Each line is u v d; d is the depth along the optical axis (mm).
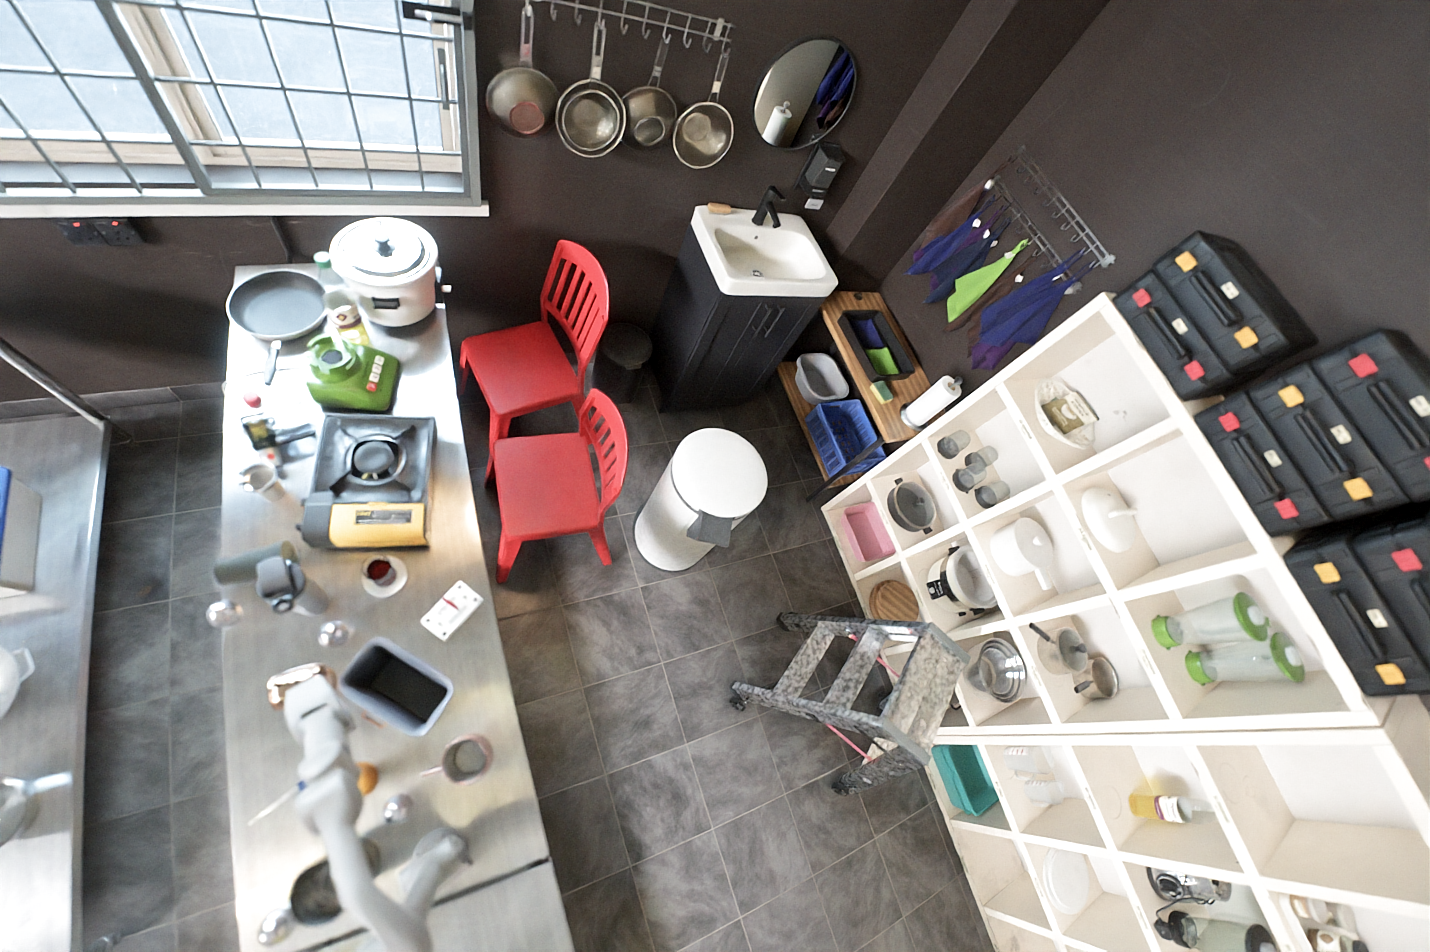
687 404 2490
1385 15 901
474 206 1525
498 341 1961
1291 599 1028
